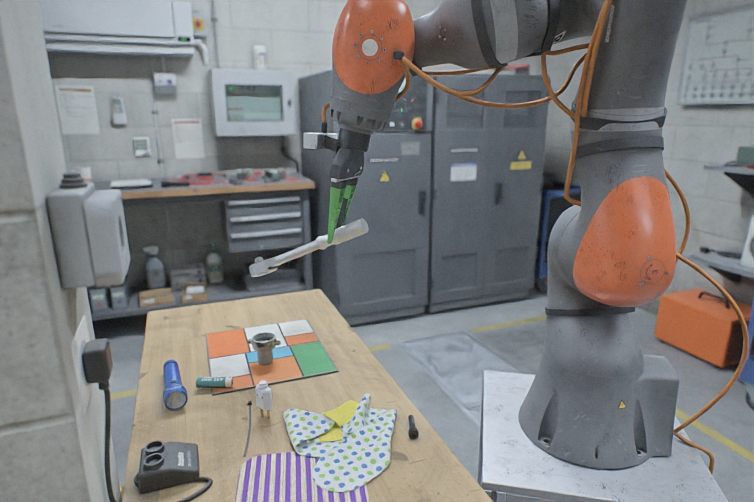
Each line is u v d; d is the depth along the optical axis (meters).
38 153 0.456
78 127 2.972
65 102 2.918
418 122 2.819
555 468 0.856
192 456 0.697
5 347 0.447
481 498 0.646
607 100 0.750
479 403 2.264
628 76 0.723
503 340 2.892
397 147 2.839
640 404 0.870
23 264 0.436
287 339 1.091
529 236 3.343
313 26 3.318
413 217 2.988
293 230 3.056
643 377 0.868
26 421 0.469
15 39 0.424
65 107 2.924
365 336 2.950
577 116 0.771
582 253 0.800
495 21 0.719
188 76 3.121
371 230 2.908
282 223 3.036
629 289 0.760
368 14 0.725
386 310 3.079
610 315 0.889
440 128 2.908
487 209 3.162
